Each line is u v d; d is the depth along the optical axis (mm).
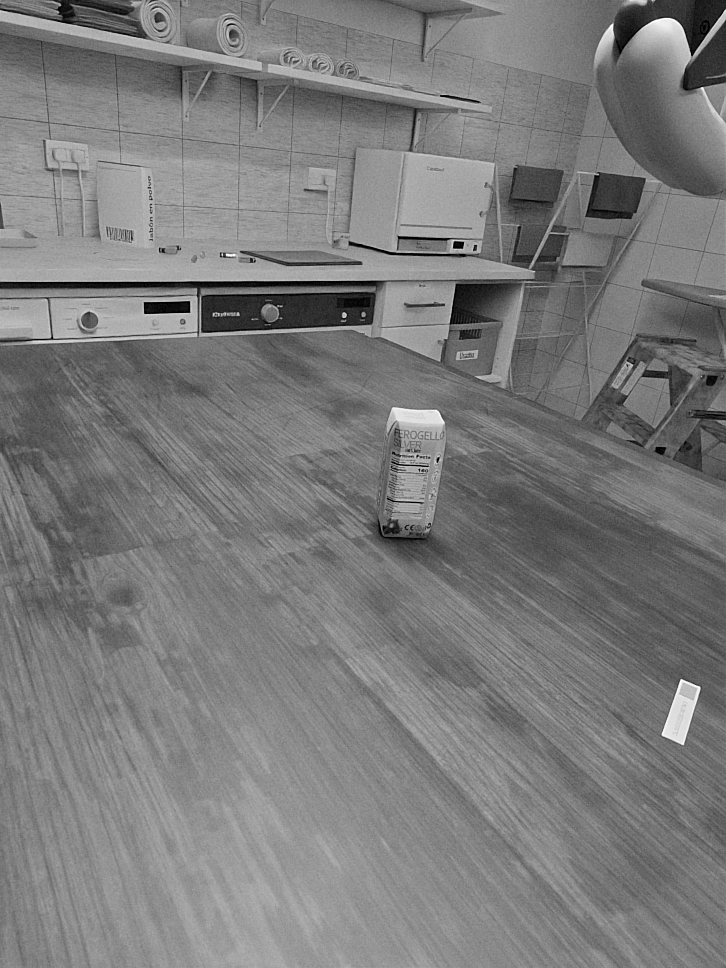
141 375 919
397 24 2499
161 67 2118
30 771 340
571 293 3428
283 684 413
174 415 798
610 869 324
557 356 3562
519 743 389
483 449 801
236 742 369
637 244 3104
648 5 399
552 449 824
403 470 557
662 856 333
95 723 371
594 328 3357
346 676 425
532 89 2965
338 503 637
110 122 2097
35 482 614
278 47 2292
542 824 342
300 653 440
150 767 349
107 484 624
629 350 2333
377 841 324
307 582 514
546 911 302
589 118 3188
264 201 2474
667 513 691
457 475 724
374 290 2215
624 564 588
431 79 2666
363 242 2622
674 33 396
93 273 1658
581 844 334
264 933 281
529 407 967
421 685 424
